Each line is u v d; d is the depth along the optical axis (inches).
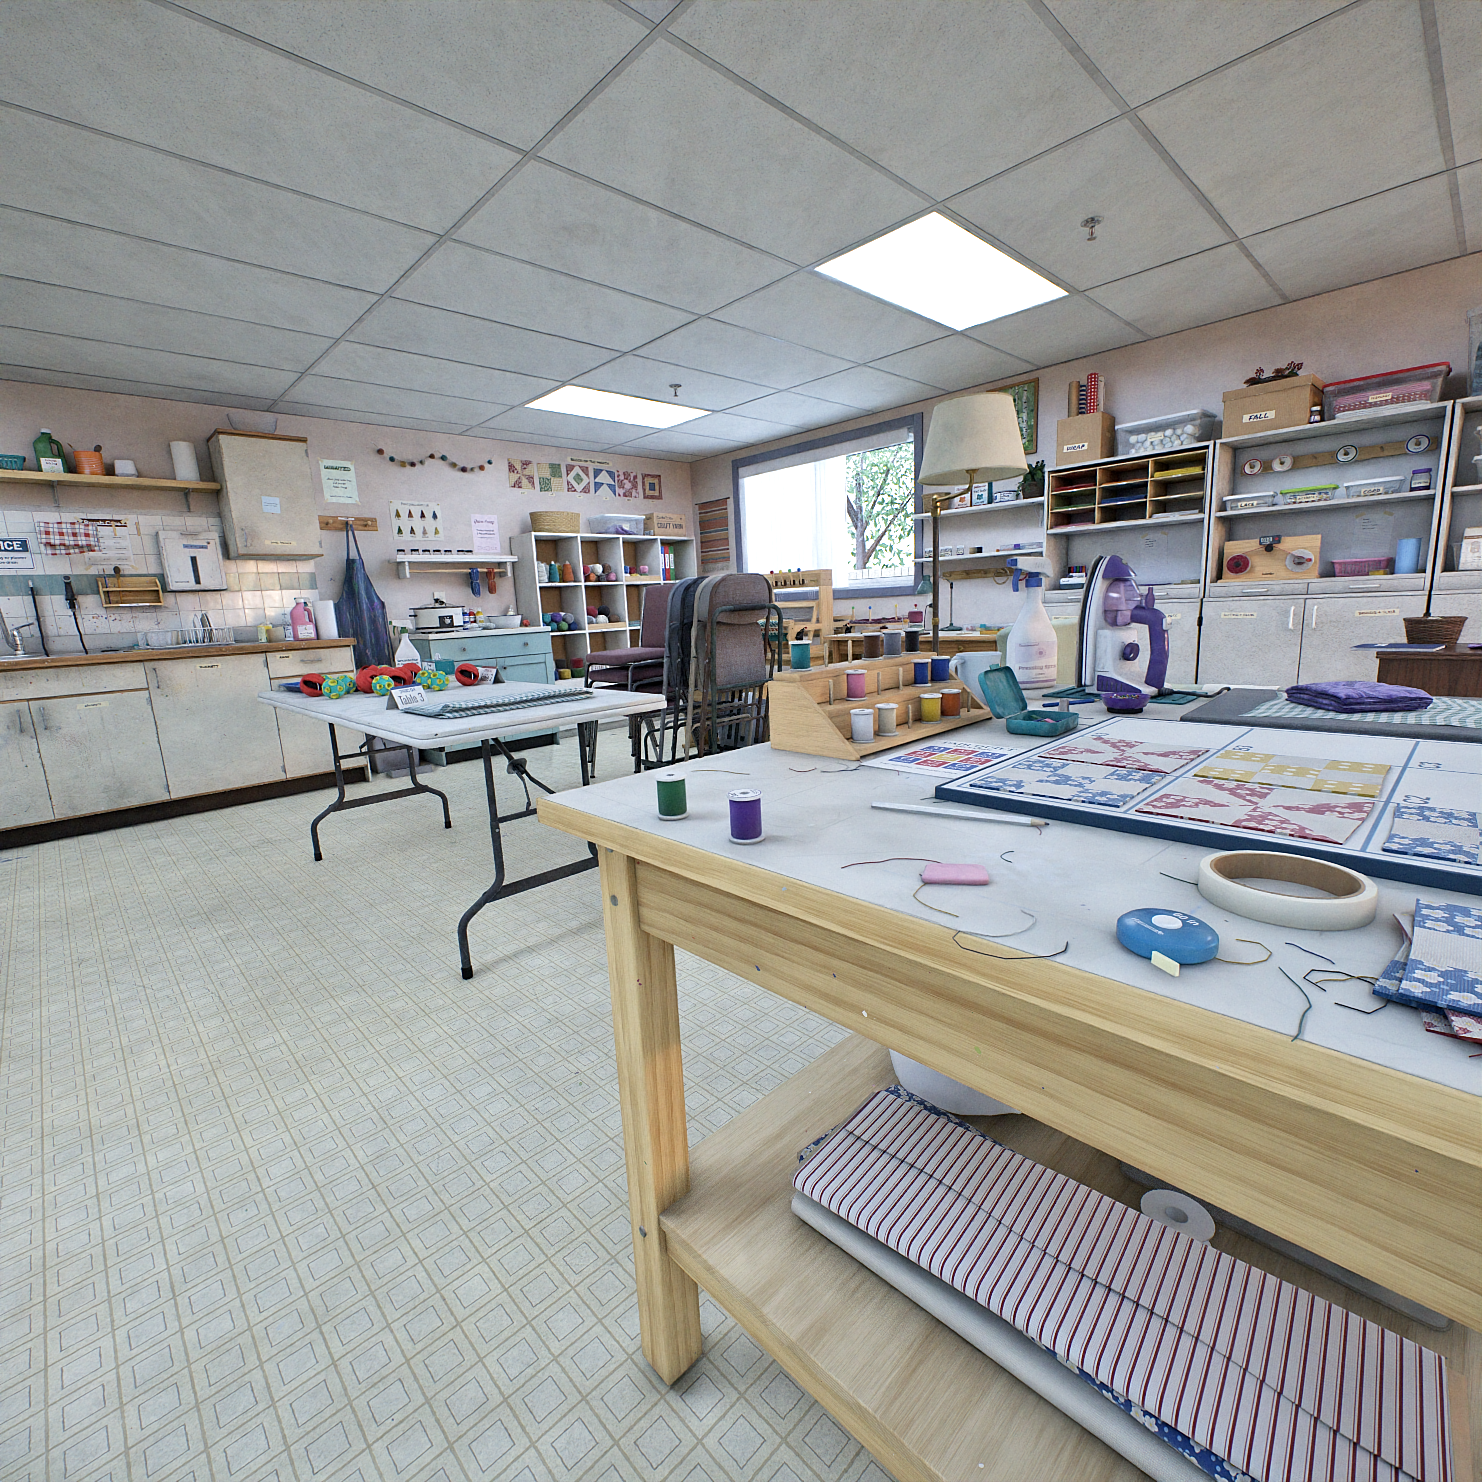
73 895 112.73
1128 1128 17.85
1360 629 129.56
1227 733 36.46
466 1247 46.34
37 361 138.07
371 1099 61.13
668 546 265.91
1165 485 158.50
